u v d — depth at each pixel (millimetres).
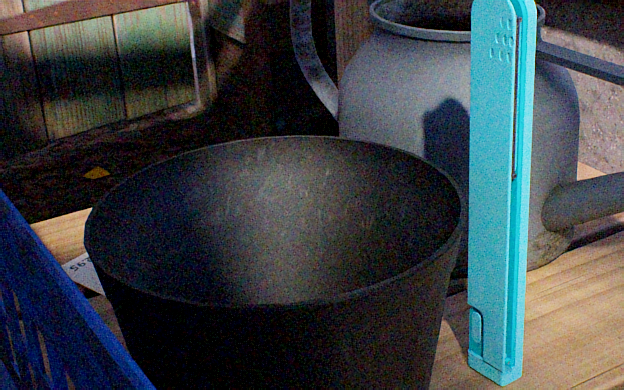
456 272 493
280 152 395
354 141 386
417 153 475
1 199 331
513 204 383
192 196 387
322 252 404
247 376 295
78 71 1430
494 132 372
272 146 395
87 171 1388
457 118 462
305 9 596
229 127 1514
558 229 487
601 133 1125
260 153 395
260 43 1320
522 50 355
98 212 345
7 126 1383
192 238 390
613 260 506
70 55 1414
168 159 379
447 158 469
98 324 255
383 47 494
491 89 366
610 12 1065
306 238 404
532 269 498
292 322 281
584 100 1135
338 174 393
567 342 442
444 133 465
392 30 481
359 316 287
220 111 1539
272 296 411
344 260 401
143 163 1403
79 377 294
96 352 259
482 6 357
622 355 431
